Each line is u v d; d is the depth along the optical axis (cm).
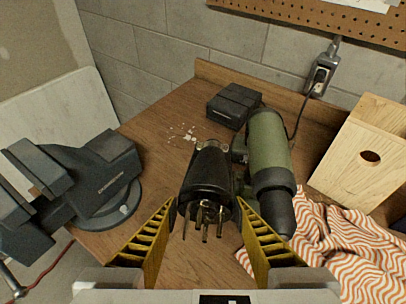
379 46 52.6
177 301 7.1
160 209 16.8
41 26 101.1
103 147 44.2
